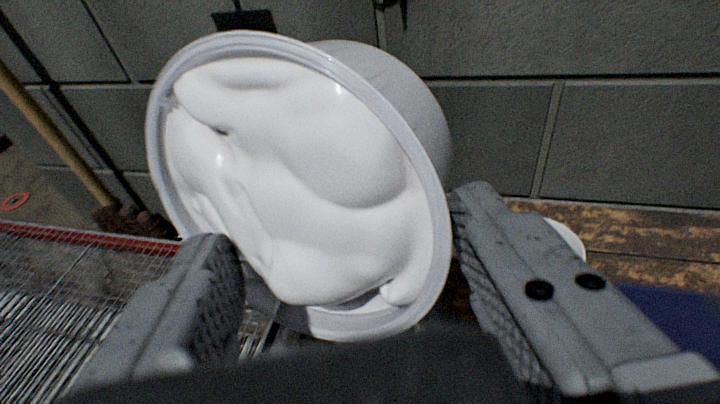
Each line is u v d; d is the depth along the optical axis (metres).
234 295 0.119
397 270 0.106
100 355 0.077
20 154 1.657
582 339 0.061
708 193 0.508
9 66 0.666
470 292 0.474
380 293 0.115
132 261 0.508
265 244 0.113
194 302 0.089
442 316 0.458
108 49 0.587
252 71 0.097
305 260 0.106
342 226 0.099
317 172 0.095
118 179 0.825
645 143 0.482
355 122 0.088
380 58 0.119
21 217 1.354
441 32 0.449
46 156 0.831
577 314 0.064
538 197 0.588
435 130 0.115
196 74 0.105
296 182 0.100
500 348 0.090
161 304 0.088
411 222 0.099
